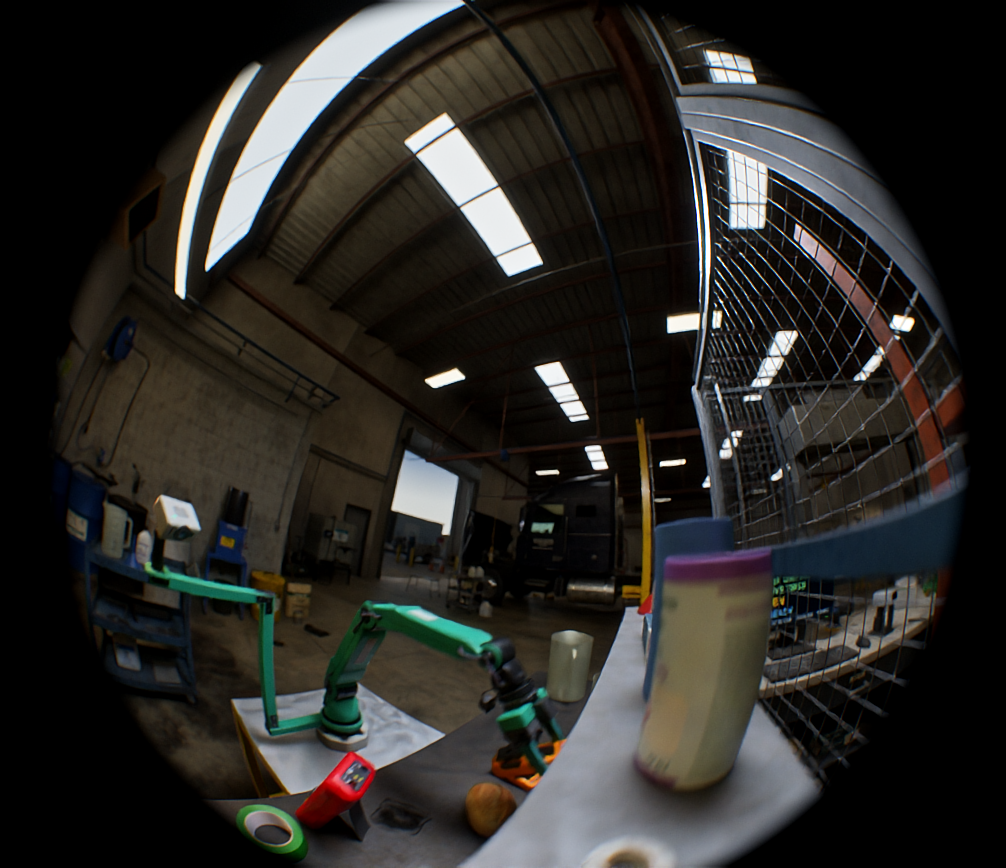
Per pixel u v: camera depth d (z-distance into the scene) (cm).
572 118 202.5
